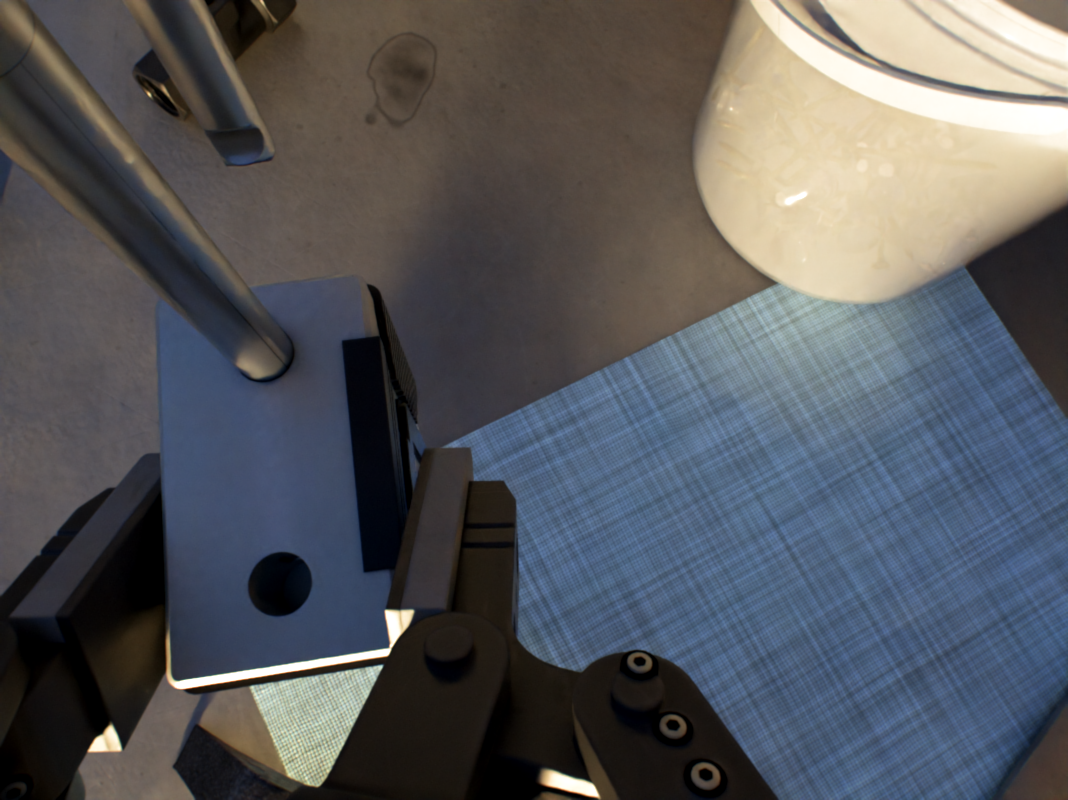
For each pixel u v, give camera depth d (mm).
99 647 93
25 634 88
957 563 363
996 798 334
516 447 358
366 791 66
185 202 375
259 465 108
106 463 342
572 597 344
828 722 341
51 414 345
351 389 110
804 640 348
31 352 351
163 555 105
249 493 107
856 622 352
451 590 92
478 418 362
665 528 355
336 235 378
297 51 400
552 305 379
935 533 366
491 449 357
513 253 384
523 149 398
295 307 113
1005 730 347
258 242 373
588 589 346
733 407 372
